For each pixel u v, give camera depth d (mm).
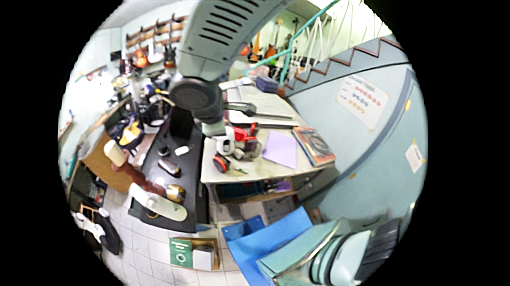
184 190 350
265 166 470
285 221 351
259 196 853
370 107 335
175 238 571
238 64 1894
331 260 64
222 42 60
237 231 906
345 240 87
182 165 425
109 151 108
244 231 913
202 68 86
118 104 1057
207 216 912
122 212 596
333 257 68
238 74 2067
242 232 903
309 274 65
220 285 367
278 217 1066
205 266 347
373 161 333
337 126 671
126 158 164
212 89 115
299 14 878
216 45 62
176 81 93
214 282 390
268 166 471
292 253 150
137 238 473
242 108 217
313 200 890
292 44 1043
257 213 1093
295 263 101
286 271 87
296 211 383
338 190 612
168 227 233
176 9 586
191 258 446
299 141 616
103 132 478
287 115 677
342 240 92
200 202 453
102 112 764
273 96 898
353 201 434
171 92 105
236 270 556
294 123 698
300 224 337
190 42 54
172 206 213
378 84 213
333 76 587
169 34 883
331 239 120
